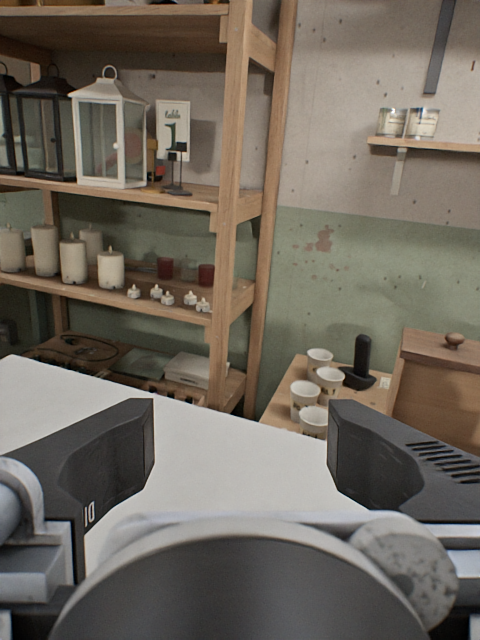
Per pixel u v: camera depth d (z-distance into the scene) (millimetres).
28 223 1806
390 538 60
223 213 1061
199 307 1222
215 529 56
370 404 1302
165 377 1581
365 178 1331
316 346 1571
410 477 114
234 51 931
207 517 65
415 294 1398
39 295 1842
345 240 1412
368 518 65
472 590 73
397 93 1229
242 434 887
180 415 931
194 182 1512
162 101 1206
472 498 93
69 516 86
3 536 74
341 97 1278
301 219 1436
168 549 54
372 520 64
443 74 1180
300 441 880
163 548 55
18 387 983
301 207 1422
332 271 1460
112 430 133
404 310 1426
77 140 1174
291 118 1342
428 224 1317
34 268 1479
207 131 1439
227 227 1070
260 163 1418
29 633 73
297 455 840
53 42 1363
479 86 1163
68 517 85
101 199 1655
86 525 121
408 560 60
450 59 1164
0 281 1377
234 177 1023
